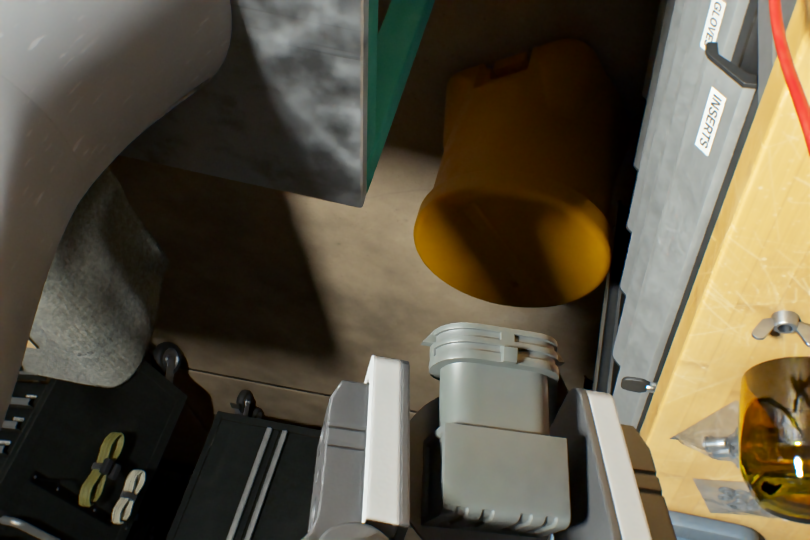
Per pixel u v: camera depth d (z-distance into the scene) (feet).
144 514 14.584
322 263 7.810
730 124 1.639
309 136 2.070
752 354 1.655
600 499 0.429
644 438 2.179
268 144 2.141
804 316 1.505
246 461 10.369
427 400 9.854
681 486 2.306
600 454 0.449
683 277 2.094
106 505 9.054
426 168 6.231
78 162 1.501
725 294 1.512
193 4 1.646
